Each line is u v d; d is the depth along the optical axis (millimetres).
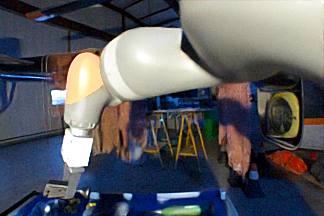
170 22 11838
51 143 4769
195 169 2663
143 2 9266
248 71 160
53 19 5900
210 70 225
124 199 678
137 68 233
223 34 121
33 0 5410
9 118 4723
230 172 2414
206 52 164
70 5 1960
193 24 138
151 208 613
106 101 415
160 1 9208
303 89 1402
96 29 7914
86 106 372
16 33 4949
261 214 1433
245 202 1648
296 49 93
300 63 100
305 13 79
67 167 415
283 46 97
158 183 2282
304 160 2443
